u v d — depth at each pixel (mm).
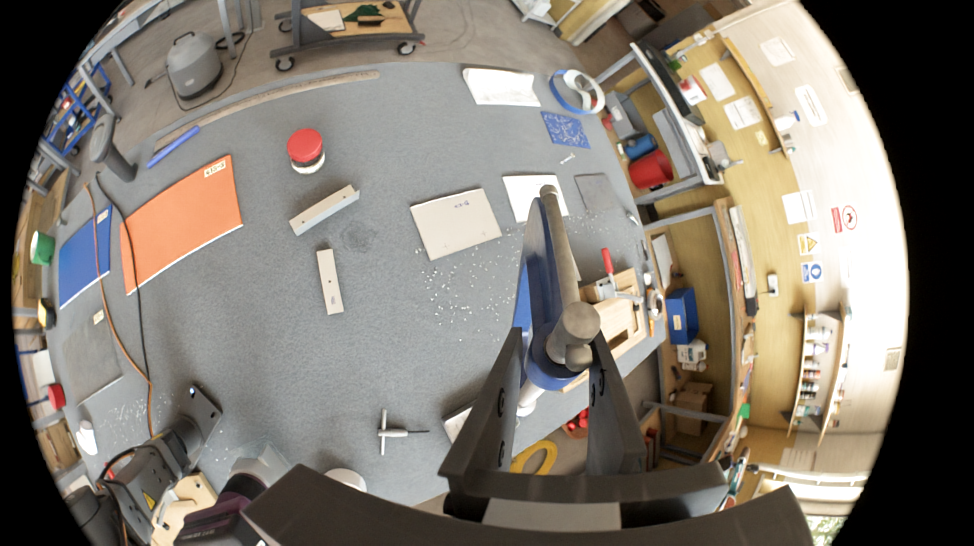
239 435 323
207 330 321
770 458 914
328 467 375
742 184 1220
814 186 608
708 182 1135
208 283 326
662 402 1850
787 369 1064
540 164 578
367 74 441
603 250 519
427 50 1448
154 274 275
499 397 68
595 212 629
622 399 54
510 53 1725
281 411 359
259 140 363
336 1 1193
